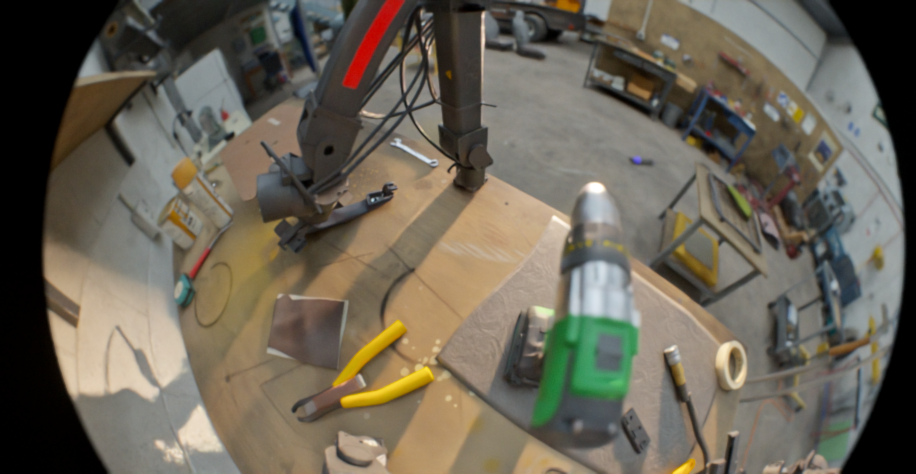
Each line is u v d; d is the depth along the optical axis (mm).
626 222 1605
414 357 313
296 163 235
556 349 131
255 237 412
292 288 357
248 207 461
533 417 121
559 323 141
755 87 1322
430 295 364
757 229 831
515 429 262
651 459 210
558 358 125
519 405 278
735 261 1434
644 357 305
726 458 102
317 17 4162
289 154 227
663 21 1739
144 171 303
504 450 246
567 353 122
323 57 4727
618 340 115
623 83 2718
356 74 187
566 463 229
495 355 317
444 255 402
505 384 295
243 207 462
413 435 254
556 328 142
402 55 249
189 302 304
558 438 96
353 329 329
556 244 416
